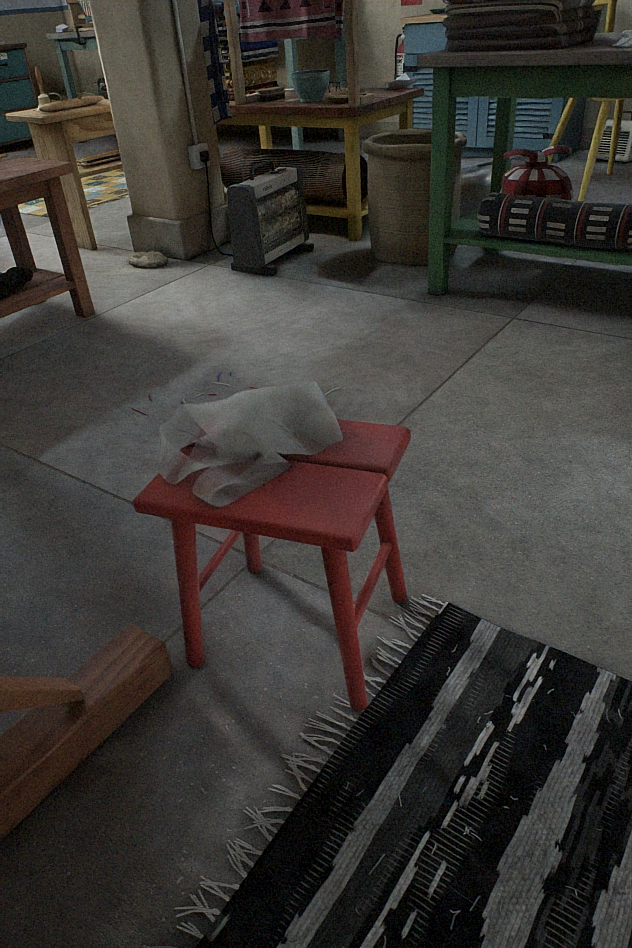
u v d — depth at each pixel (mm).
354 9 2460
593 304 2220
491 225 2158
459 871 826
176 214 2808
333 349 2073
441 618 1157
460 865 832
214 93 2826
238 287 2579
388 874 828
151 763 978
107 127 2978
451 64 1946
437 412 1728
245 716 1032
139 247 3006
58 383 2009
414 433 1654
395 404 1773
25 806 911
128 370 2049
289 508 879
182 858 866
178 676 1102
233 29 2766
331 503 880
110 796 941
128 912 819
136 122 2680
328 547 840
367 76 4728
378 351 2040
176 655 1138
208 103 2760
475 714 1001
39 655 1158
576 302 2243
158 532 1408
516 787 907
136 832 898
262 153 3121
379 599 1211
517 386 1810
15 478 1610
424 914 790
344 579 905
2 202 2075
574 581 1215
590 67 1794
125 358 2122
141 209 2904
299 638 1150
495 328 2118
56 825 913
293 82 2796
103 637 1182
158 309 2448
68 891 843
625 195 3264
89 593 1273
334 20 2501
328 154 2968
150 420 1791
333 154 2955
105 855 876
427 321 2198
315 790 922
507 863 830
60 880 854
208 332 2245
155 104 2584
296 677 1085
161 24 2481
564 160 3968
